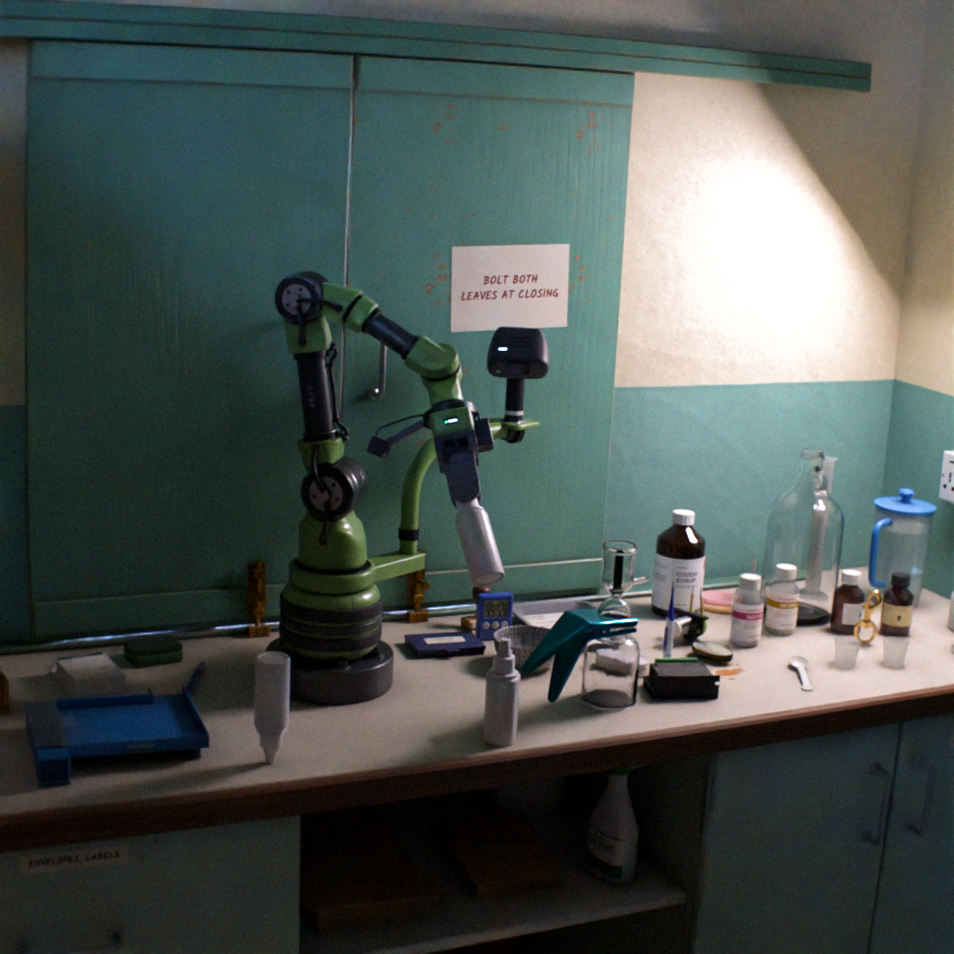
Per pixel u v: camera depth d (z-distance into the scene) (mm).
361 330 2013
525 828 2300
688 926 2176
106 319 2124
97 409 2148
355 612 2056
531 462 2462
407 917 2065
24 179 2067
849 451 2778
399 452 2361
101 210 2086
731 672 2258
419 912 2075
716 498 2675
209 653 2223
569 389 2461
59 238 2071
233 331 2206
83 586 2196
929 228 2671
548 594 2532
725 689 2189
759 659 2321
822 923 2265
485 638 2343
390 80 2211
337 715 2023
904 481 2772
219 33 2082
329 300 1999
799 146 2585
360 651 2080
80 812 1696
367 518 2363
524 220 2361
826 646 2393
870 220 2683
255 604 2299
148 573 2234
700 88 2479
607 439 2512
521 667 2208
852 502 2808
